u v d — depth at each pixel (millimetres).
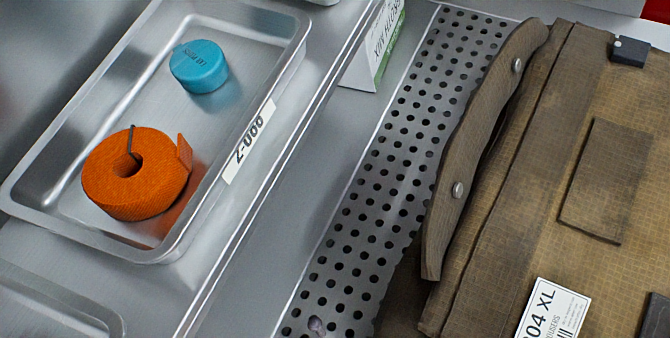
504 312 465
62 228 386
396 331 506
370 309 579
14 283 378
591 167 530
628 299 463
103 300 398
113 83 463
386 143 676
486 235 489
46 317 389
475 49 741
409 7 782
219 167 405
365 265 603
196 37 510
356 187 649
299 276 599
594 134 546
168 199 420
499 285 472
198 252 413
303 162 667
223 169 406
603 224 501
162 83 486
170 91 481
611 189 521
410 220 626
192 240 418
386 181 651
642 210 511
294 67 479
